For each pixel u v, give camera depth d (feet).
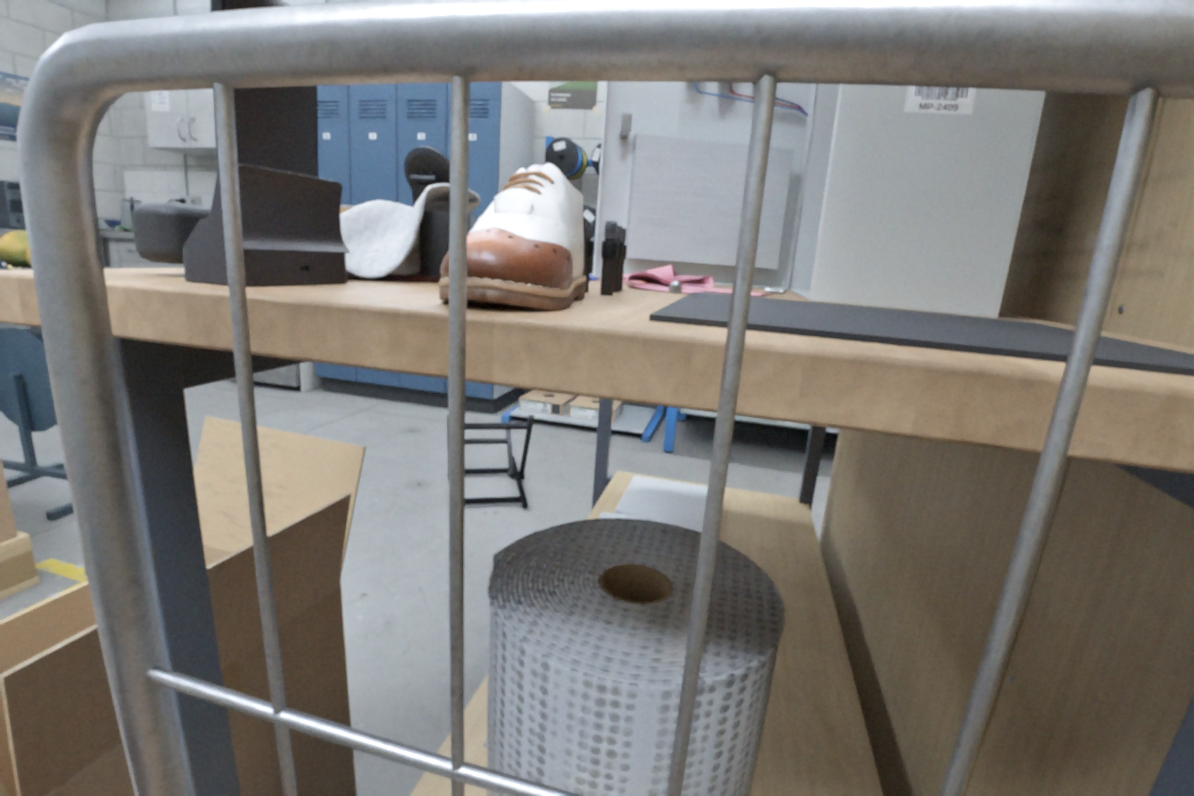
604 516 4.650
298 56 0.557
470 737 2.657
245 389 0.700
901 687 3.005
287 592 2.176
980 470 2.439
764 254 2.762
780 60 0.463
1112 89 0.427
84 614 2.365
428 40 0.519
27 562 4.654
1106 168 1.771
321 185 1.122
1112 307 1.681
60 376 0.736
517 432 9.965
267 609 0.780
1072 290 1.899
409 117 9.843
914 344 0.795
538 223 0.951
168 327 0.932
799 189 2.745
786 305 1.367
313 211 1.126
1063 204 2.013
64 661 1.381
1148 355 0.849
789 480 8.578
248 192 0.982
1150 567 1.388
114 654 0.849
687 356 0.734
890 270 1.851
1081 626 1.625
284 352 0.885
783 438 10.718
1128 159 0.433
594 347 0.761
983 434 0.669
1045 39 0.408
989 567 2.240
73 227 0.705
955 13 0.415
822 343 0.757
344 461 2.582
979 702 0.563
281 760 0.847
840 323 0.966
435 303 0.920
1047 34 0.406
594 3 0.479
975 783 2.084
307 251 1.101
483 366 0.807
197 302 0.905
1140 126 0.425
